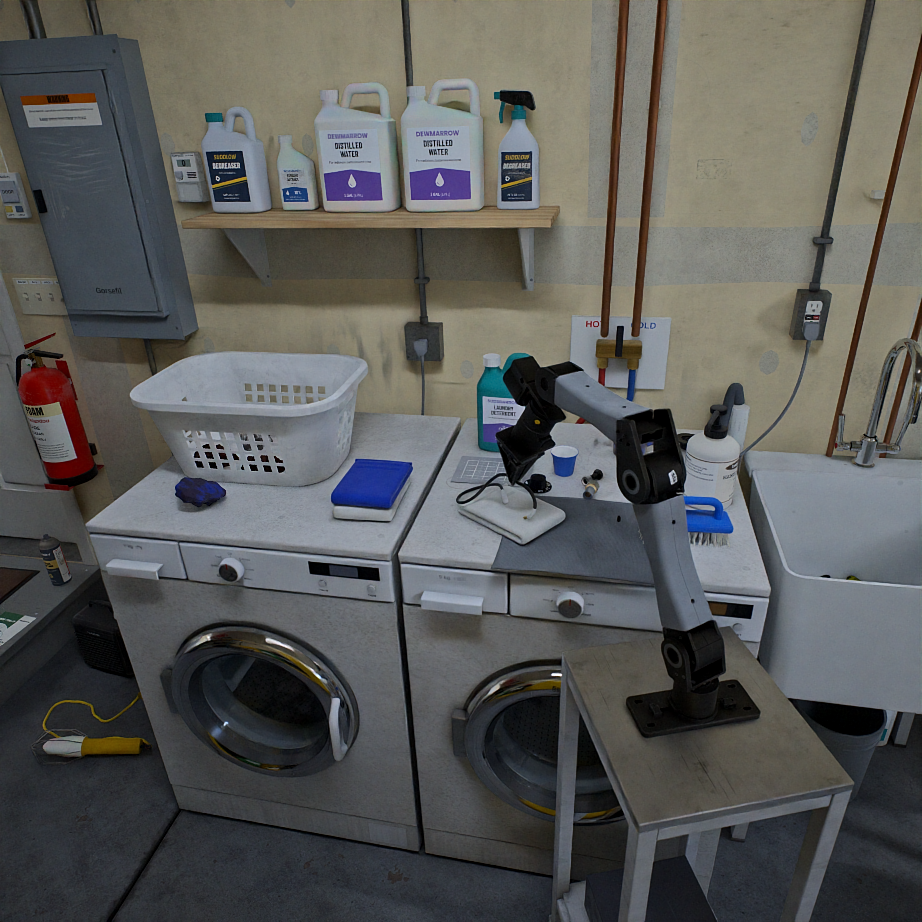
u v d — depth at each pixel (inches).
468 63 65.14
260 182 70.37
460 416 81.94
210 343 84.33
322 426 60.05
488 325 76.23
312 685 59.09
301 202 71.51
